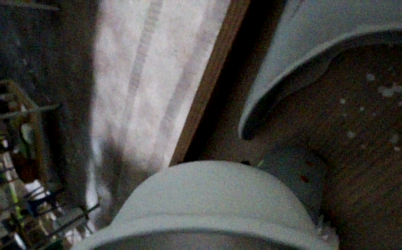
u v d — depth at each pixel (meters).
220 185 0.064
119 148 1.960
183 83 1.307
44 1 1.918
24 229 6.102
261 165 0.230
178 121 1.429
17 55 2.677
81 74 1.941
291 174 0.196
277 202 0.062
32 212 3.000
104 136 2.048
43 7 1.695
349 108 0.209
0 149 4.044
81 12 1.660
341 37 0.151
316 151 0.239
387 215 0.219
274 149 0.261
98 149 2.203
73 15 1.732
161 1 1.212
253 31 0.228
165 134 1.542
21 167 2.642
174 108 1.413
